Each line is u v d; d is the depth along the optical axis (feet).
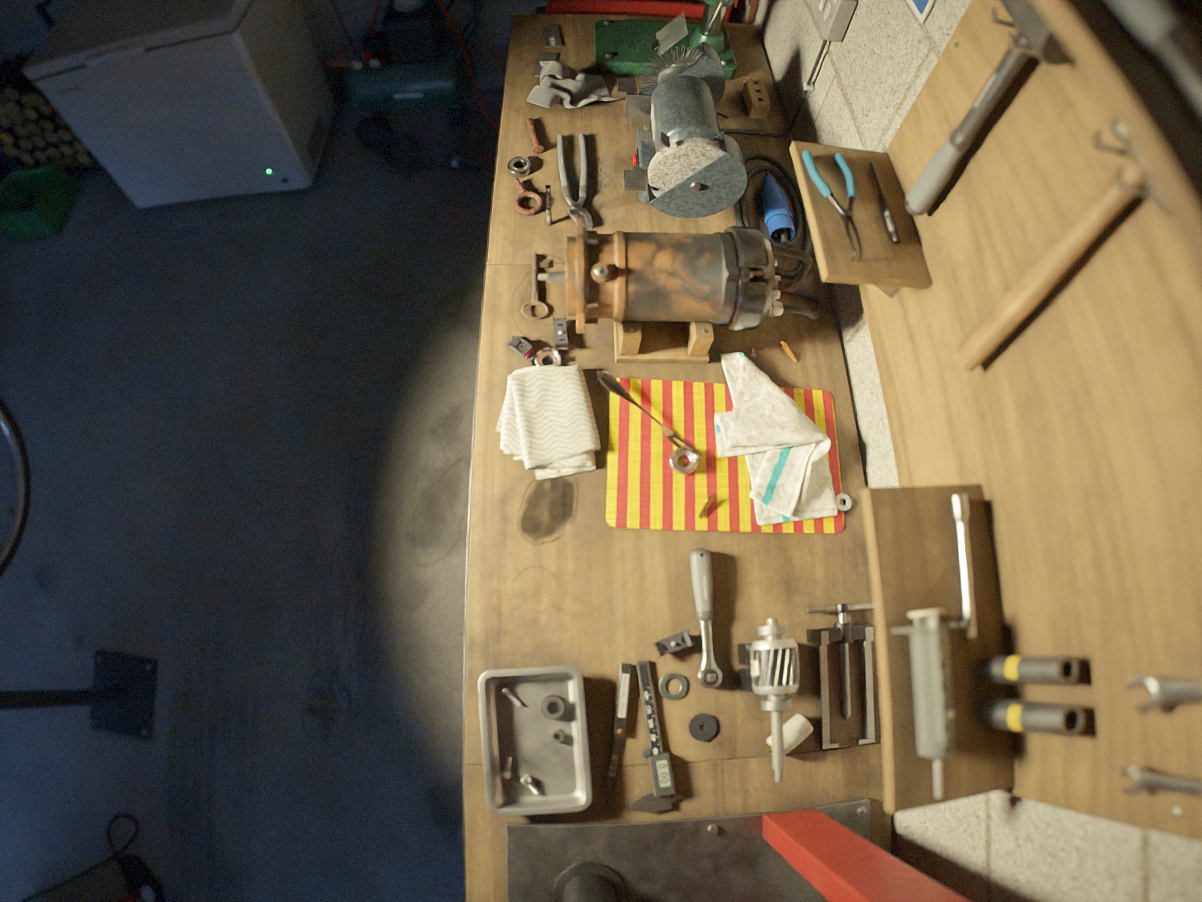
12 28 5.447
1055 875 1.316
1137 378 1.211
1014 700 1.510
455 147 7.459
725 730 2.495
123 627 5.208
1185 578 1.036
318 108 6.951
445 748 5.011
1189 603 1.015
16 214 6.402
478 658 2.585
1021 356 1.685
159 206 7.127
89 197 7.232
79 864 4.269
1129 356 1.235
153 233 6.957
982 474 1.901
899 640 1.711
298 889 4.443
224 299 6.585
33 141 6.505
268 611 5.371
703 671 2.533
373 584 5.514
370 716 5.080
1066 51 1.224
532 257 3.327
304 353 6.347
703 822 2.314
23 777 4.520
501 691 2.525
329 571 5.538
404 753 4.977
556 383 2.969
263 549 5.581
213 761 4.819
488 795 2.294
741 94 3.901
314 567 5.545
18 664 4.952
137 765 4.726
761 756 2.455
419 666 5.265
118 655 5.073
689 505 2.849
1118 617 1.238
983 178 1.798
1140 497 1.198
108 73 4.835
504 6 6.594
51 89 4.819
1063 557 1.476
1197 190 0.624
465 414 6.143
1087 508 1.390
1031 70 1.458
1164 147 0.653
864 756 2.447
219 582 5.441
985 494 1.880
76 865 4.260
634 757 2.449
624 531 2.807
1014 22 1.315
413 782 4.886
